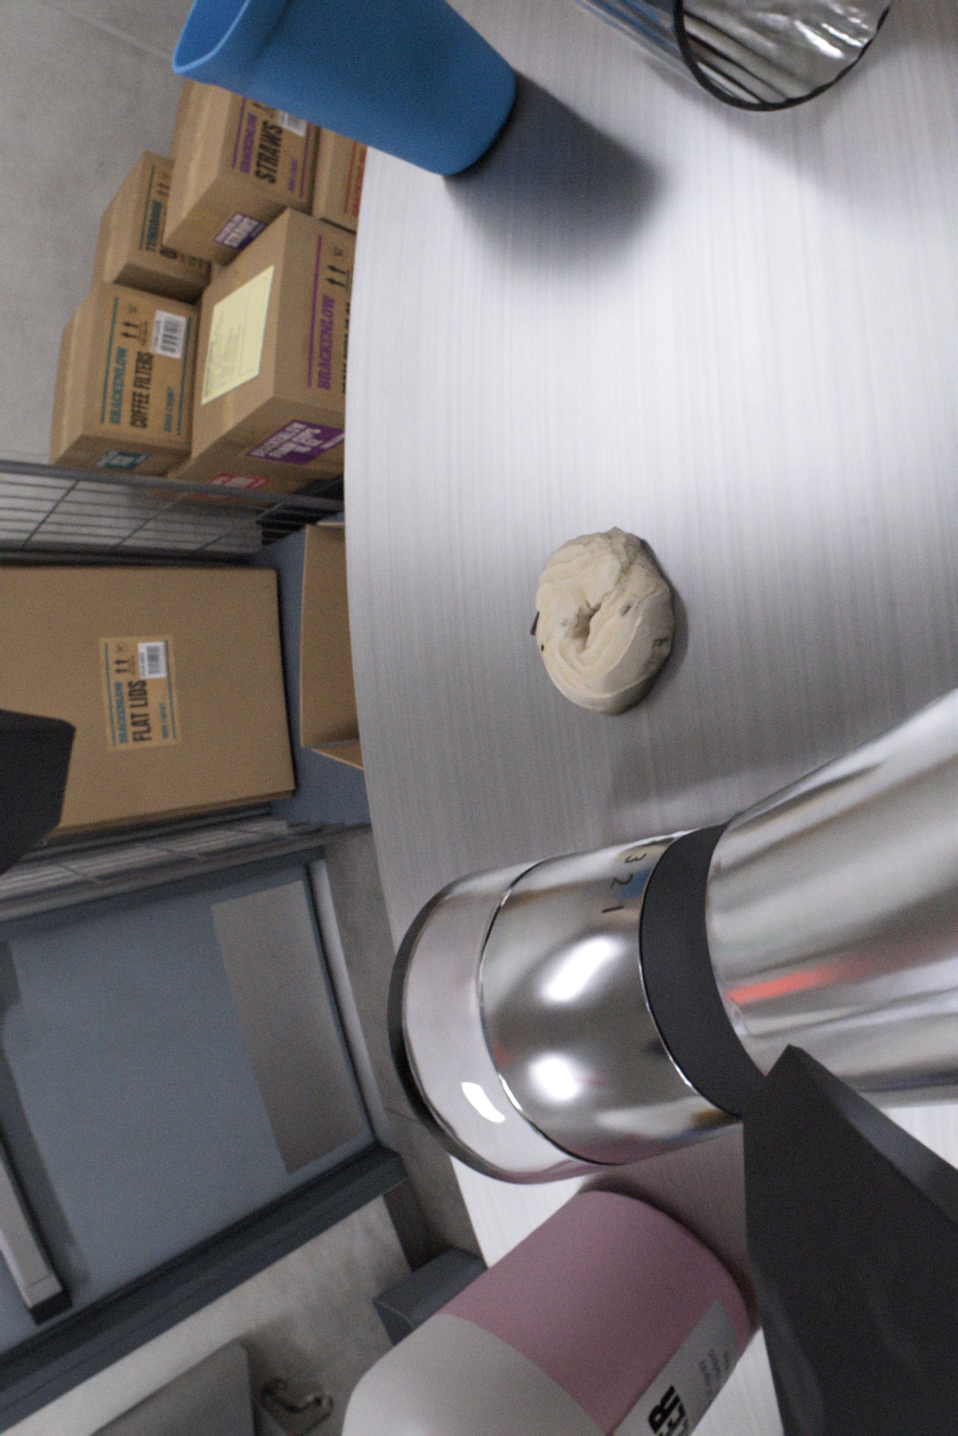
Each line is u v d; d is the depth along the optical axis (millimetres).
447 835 229
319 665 1107
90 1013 1132
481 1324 148
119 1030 1187
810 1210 51
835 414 171
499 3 210
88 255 1105
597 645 183
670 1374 159
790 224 172
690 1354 168
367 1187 1620
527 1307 156
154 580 1209
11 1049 950
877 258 165
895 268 164
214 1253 1205
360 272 238
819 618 176
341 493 1492
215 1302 1137
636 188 189
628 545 186
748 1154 63
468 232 215
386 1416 116
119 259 978
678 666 191
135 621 1172
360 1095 1771
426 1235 1757
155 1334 977
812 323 172
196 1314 1085
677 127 183
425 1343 139
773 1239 53
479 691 219
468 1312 152
